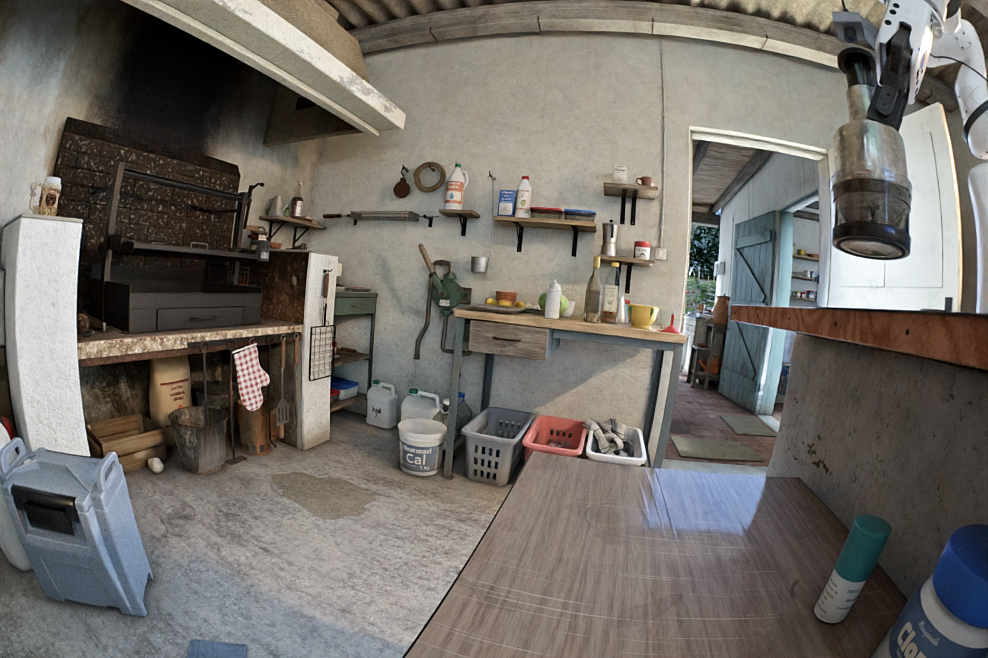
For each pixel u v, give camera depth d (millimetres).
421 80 2544
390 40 2376
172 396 1611
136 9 1074
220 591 825
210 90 1739
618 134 2196
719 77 1992
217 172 1896
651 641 211
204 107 1737
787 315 387
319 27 1643
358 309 2431
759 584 256
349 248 2714
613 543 350
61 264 721
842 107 1742
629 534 366
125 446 1236
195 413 1614
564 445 2221
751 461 2233
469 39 2438
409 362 2601
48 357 689
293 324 1897
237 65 1863
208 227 1907
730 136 2039
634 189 2004
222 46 1015
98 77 1044
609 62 2185
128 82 1221
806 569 260
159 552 871
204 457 1316
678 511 411
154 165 1482
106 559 538
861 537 181
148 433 1369
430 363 2559
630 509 421
